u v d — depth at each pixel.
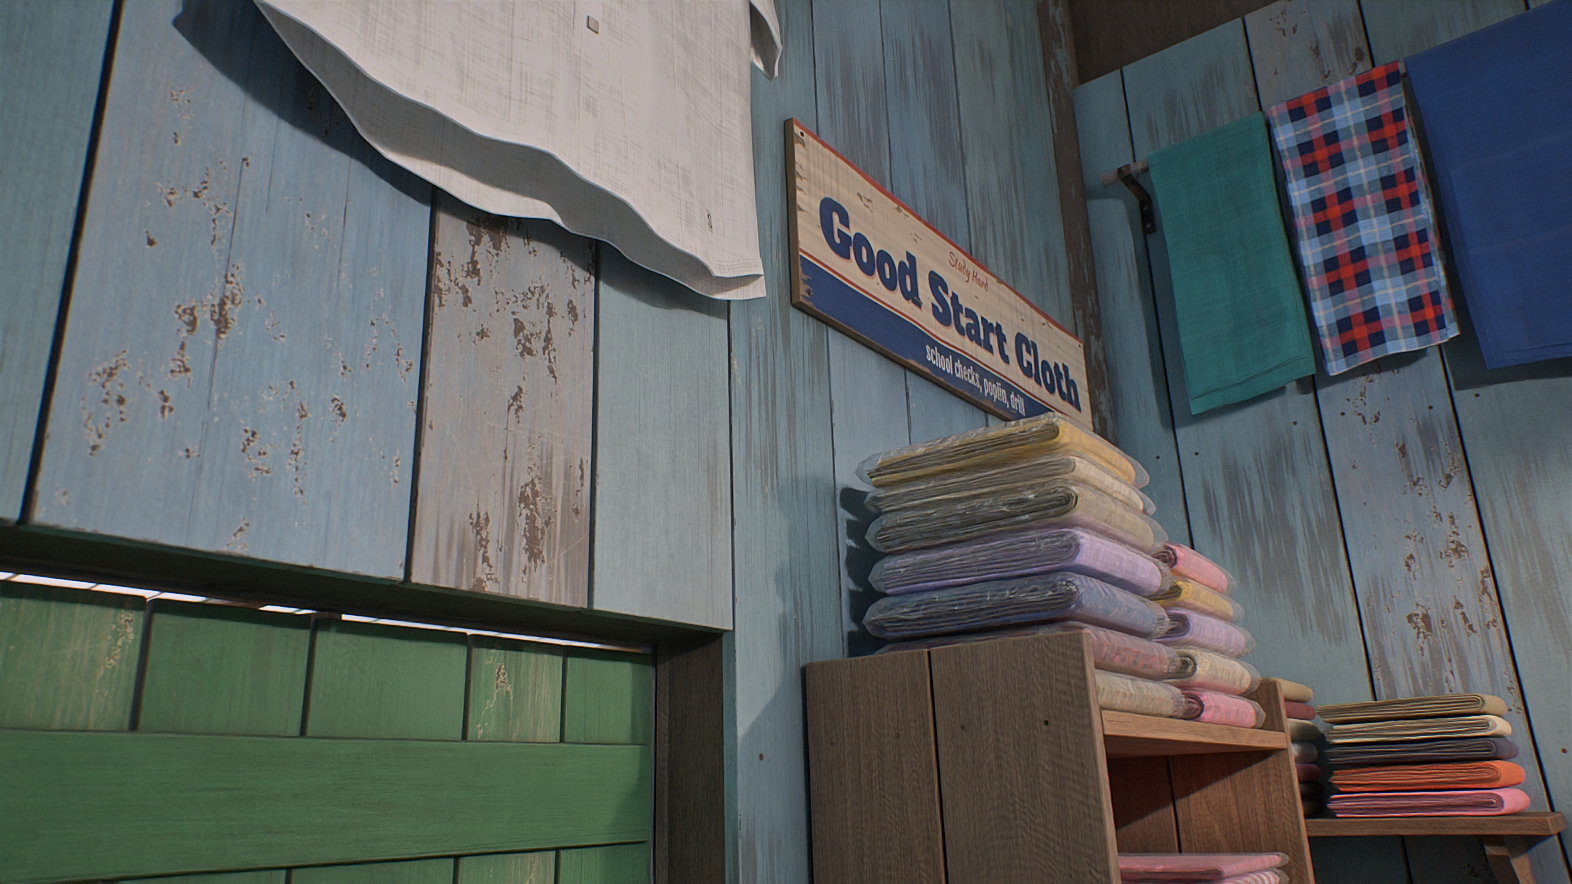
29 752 0.584
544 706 0.874
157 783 0.630
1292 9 1.863
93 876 0.596
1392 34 1.752
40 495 0.540
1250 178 1.730
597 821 0.883
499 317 0.802
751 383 1.039
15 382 0.540
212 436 0.614
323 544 0.653
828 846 0.940
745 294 0.978
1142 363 1.882
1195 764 1.323
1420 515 1.573
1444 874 1.461
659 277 0.960
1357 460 1.641
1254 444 1.737
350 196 0.722
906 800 0.905
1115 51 2.100
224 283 0.639
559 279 0.860
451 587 0.719
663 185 0.854
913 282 1.336
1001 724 0.869
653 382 0.923
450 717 0.803
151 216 0.613
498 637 0.853
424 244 0.762
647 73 0.872
